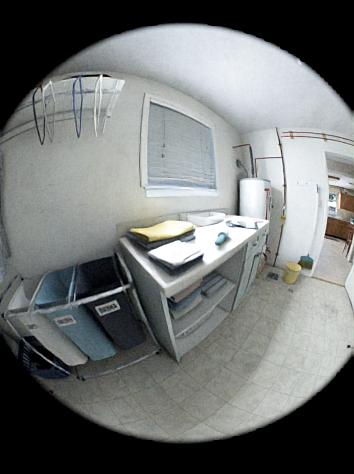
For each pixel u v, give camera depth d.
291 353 0.340
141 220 0.788
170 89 0.615
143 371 0.450
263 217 1.370
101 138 0.486
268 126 1.075
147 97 0.534
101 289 0.367
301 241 1.260
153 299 0.413
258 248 0.993
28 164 0.184
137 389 0.279
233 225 0.853
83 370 0.256
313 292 0.837
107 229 0.669
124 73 0.278
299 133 0.768
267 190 1.211
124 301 0.473
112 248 0.710
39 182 0.292
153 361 0.554
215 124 1.123
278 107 0.568
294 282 1.176
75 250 0.538
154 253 0.403
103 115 0.408
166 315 0.366
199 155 1.088
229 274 0.866
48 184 0.344
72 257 0.526
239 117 1.083
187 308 0.603
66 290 0.442
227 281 0.866
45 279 0.310
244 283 0.944
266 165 1.452
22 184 0.192
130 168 0.681
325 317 0.406
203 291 0.748
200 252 0.408
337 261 1.088
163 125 0.755
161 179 0.874
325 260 1.334
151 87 0.506
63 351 0.183
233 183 1.581
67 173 0.416
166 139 0.803
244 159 1.716
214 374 0.427
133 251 0.508
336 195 2.074
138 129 0.622
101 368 0.361
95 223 0.609
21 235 0.241
